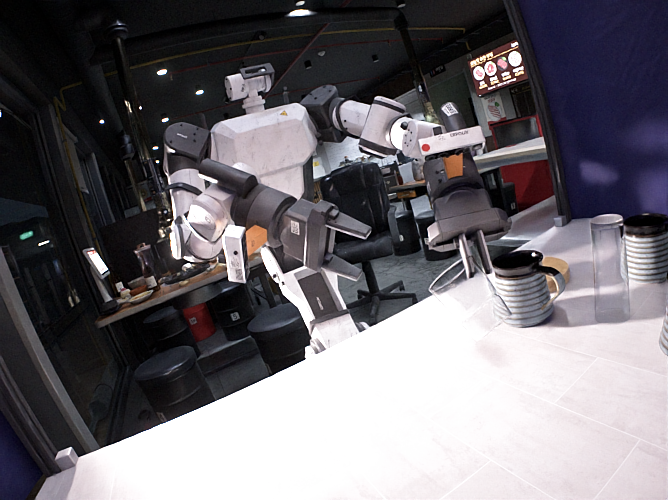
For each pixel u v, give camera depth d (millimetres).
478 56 5161
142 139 2052
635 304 483
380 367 588
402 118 749
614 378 363
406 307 2598
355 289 3348
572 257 747
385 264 3850
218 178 545
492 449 345
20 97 2021
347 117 910
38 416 1068
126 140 4224
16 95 1974
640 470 245
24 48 1984
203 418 578
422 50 5844
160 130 5832
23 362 1043
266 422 524
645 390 323
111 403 2350
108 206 4443
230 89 862
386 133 768
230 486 401
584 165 917
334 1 3225
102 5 1807
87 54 2159
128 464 481
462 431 389
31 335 1082
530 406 385
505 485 294
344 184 2812
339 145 11170
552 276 497
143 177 8755
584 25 730
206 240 622
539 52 885
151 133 5785
